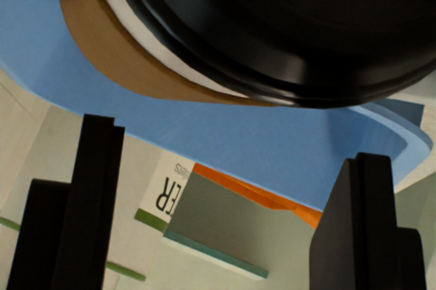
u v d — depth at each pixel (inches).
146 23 5.13
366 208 6.11
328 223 6.77
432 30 5.05
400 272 5.83
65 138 38.89
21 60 29.97
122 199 38.47
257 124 32.52
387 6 5.06
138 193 38.79
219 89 5.95
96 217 5.74
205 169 50.75
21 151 59.79
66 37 32.40
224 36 4.89
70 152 38.59
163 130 32.78
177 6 4.93
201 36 5.02
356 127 31.76
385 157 6.44
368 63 4.94
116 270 38.58
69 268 5.48
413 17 5.11
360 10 4.99
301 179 32.31
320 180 32.22
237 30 4.78
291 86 5.20
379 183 6.26
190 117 32.72
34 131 60.92
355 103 5.47
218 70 5.18
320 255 6.88
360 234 6.03
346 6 4.97
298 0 4.87
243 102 6.16
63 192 6.22
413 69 5.40
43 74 32.36
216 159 32.58
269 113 32.50
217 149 32.60
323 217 6.96
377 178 6.29
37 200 6.14
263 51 4.87
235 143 32.55
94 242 5.68
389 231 6.02
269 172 32.41
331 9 4.93
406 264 6.27
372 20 5.02
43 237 5.96
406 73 5.40
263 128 32.49
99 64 7.75
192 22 4.95
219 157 32.58
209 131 32.64
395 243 5.97
